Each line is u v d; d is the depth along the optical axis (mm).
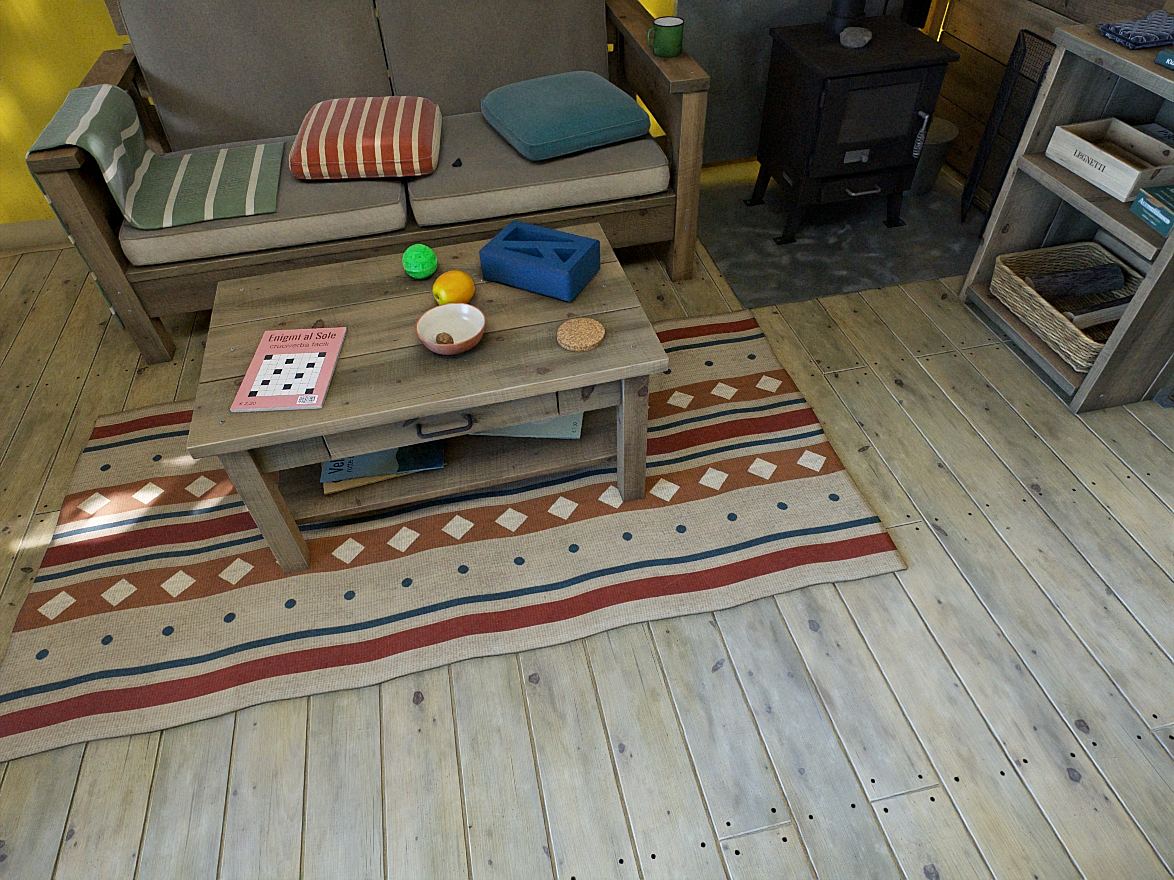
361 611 1575
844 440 1881
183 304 2104
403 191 2125
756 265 2445
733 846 1236
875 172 2513
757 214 2677
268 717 1425
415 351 1479
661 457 1854
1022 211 2060
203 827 1290
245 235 2000
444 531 1717
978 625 1504
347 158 2019
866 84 2148
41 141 1797
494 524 1726
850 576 1585
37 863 1259
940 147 2576
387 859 1244
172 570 1669
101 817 1307
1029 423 1897
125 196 1974
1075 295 2043
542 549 1670
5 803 1330
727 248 2525
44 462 1934
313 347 1488
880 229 2573
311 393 1390
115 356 2241
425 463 1709
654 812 1278
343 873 1230
